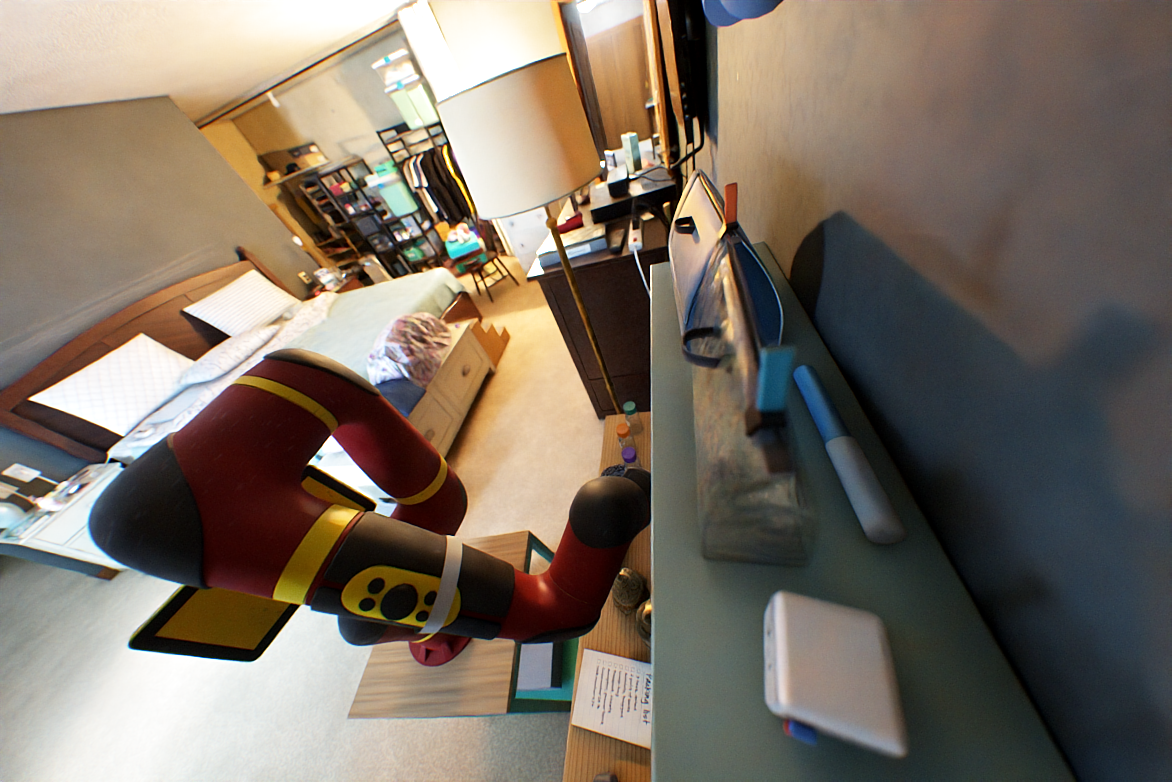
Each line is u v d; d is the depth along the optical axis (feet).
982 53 0.520
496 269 12.964
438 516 2.052
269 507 0.955
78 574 7.805
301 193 15.629
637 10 20.899
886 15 0.719
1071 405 0.455
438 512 2.048
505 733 3.726
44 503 6.019
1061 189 0.437
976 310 0.588
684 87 3.066
